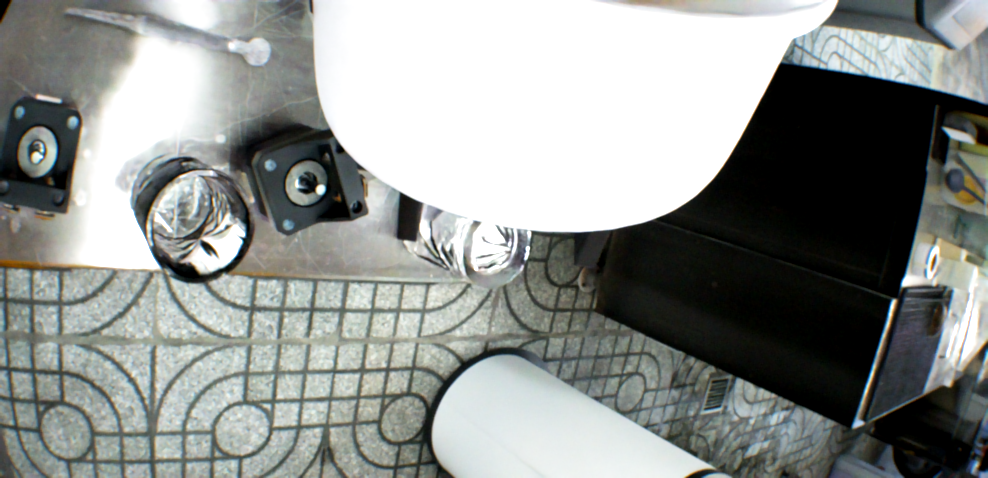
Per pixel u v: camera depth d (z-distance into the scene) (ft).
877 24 5.811
